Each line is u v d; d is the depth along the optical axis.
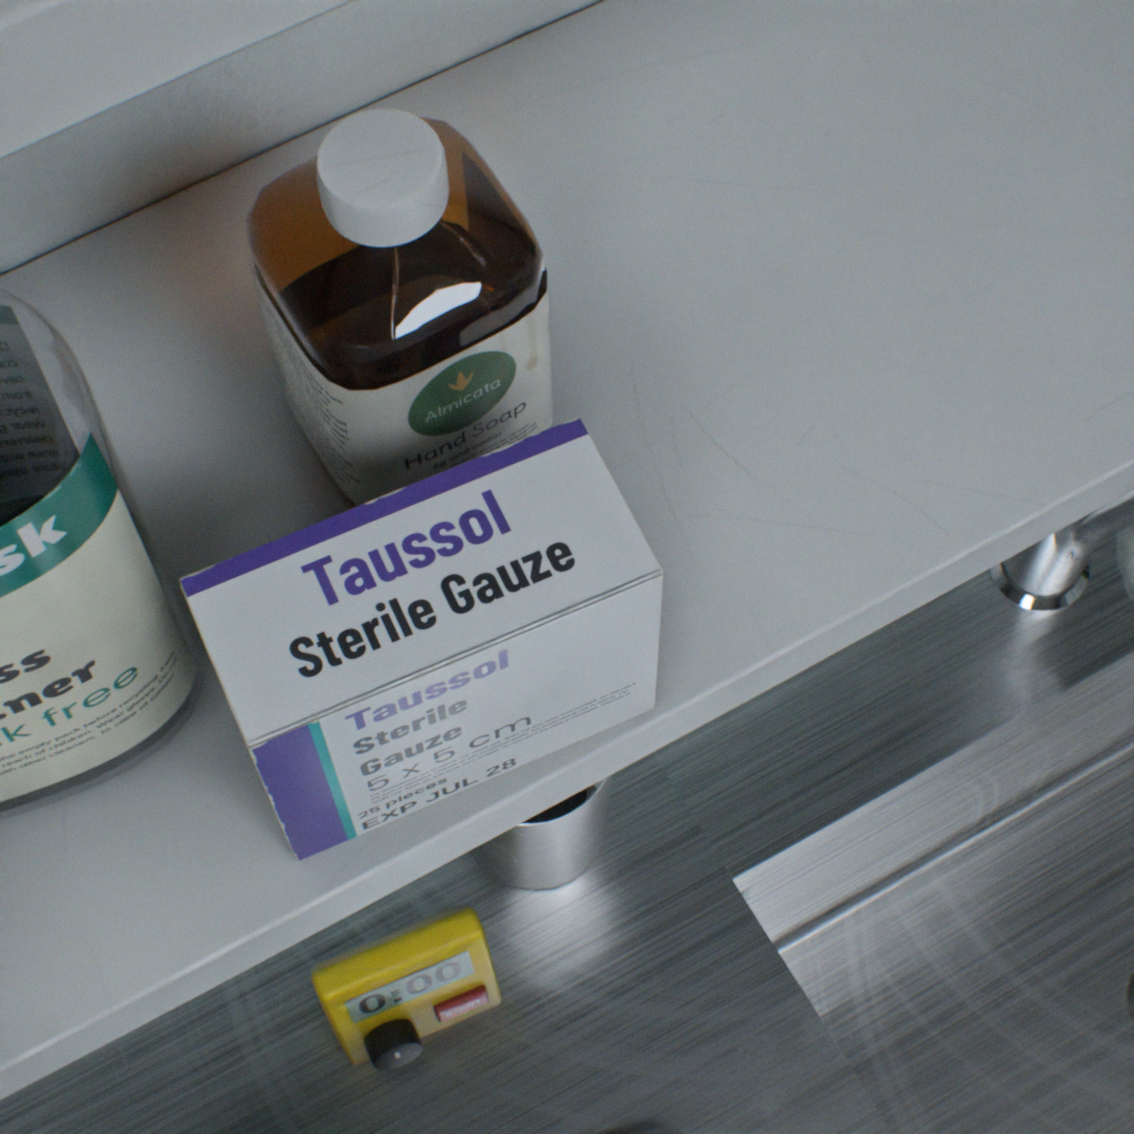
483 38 0.623
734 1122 0.953
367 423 0.495
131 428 0.568
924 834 1.151
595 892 1.004
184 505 0.557
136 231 0.598
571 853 0.962
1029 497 0.553
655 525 0.552
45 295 0.588
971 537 0.548
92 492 0.417
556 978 0.985
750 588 0.543
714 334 0.578
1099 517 0.960
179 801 0.519
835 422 0.565
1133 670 1.090
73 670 0.461
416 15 0.598
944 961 1.178
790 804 1.022
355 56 0.599
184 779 0.522
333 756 0.464
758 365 0.573
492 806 0.518
